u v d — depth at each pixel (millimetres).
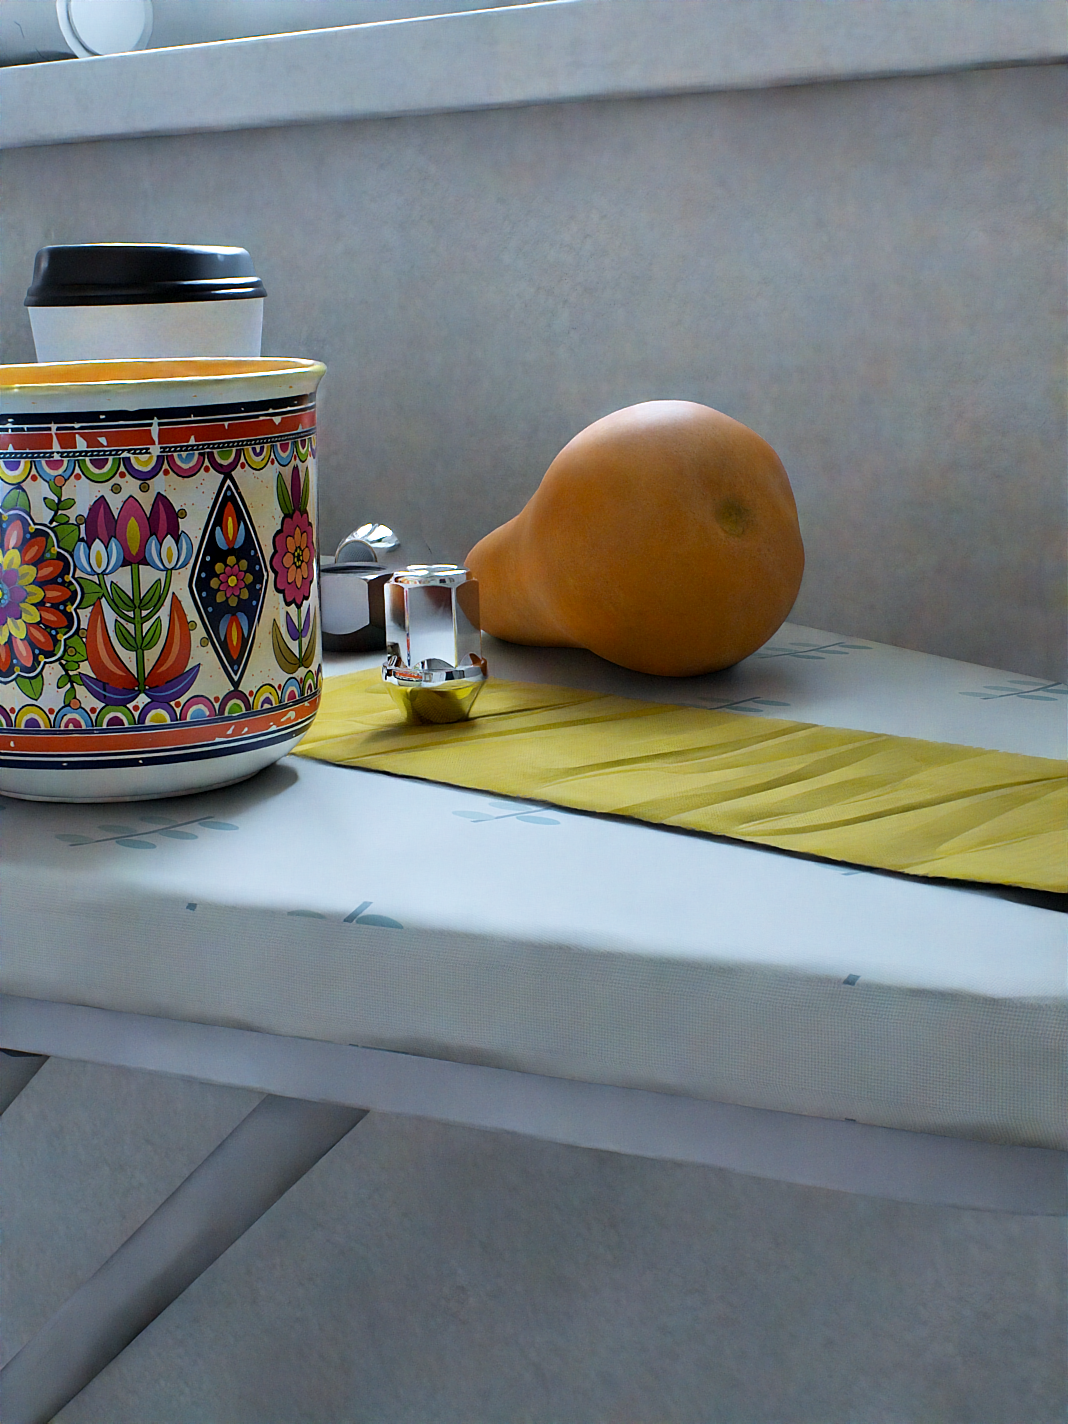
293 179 971
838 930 410
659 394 852
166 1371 1158
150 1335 1163
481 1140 975
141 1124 1143
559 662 670
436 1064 442
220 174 1003
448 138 907
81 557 496
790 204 800
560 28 818
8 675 503
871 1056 388
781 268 806
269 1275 1089
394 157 929
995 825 475
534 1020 416
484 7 1005
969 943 401
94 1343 891
